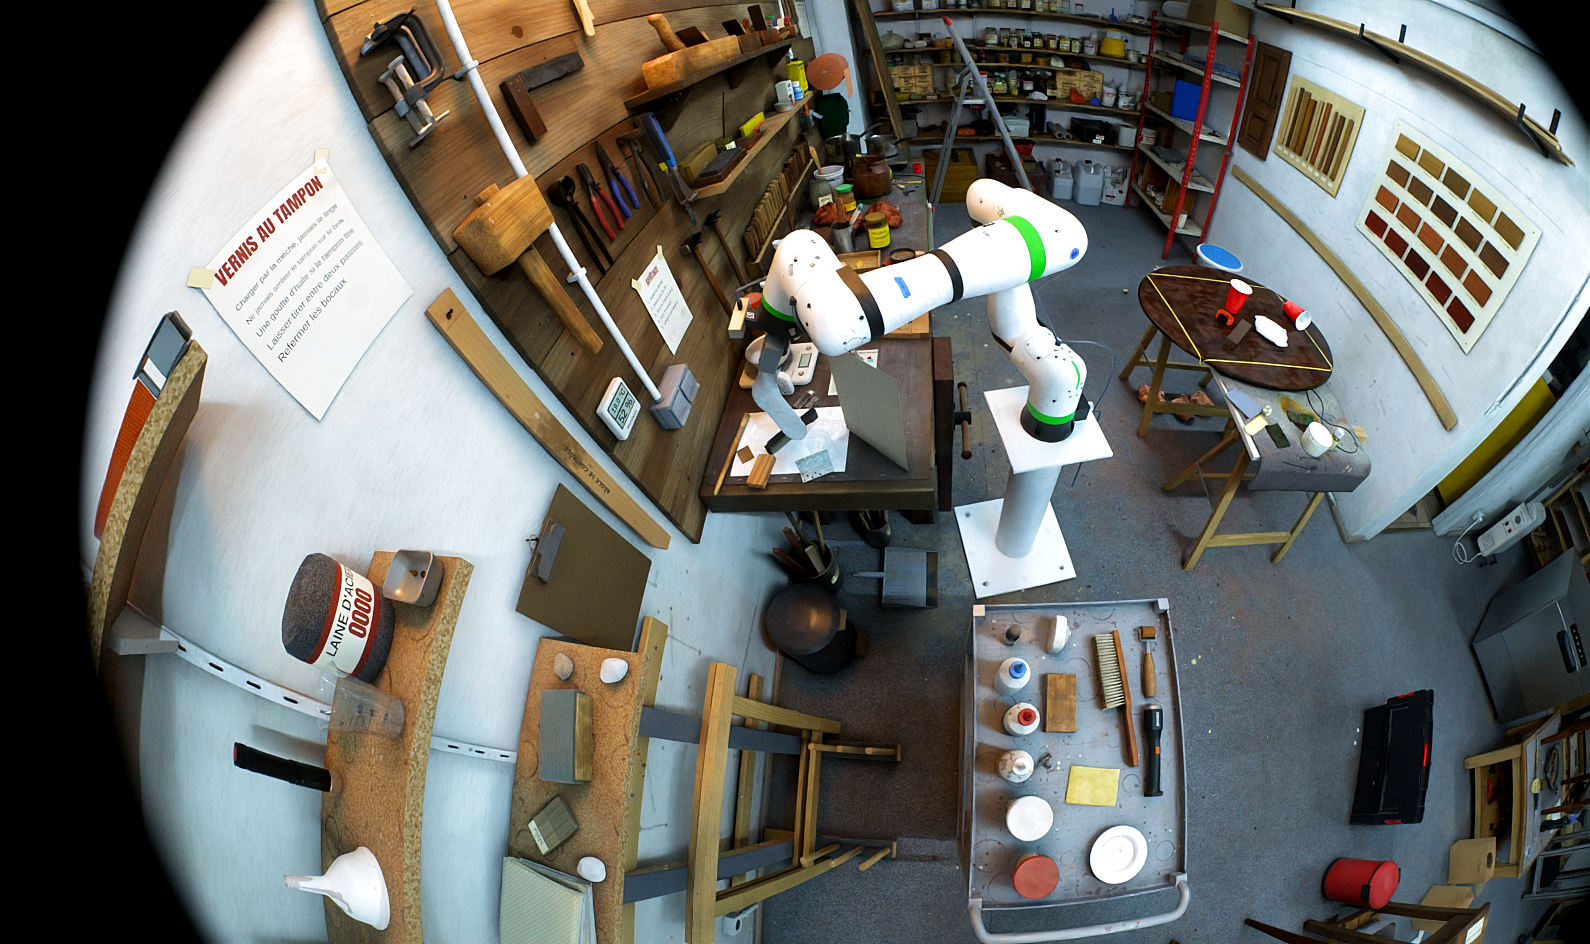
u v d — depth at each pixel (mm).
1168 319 1386
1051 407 1100
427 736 232
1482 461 1204
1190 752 1393
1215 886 1106
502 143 372
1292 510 1794
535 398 583
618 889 418
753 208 1367
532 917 345
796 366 1268
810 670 1748
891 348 1293
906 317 677
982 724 873
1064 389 1036
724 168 905
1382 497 1376
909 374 1232
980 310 2680
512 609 559
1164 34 2021
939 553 1929
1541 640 624
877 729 1612
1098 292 2698
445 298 386
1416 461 1140
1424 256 833
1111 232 3117
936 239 3187
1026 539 1717
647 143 711
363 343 285
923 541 1964
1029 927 1178
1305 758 1256
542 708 503
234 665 118
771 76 1332
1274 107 1361
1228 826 1215
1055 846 730
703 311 1115
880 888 1317
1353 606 1503
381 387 324
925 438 1119
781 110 1282
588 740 508
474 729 448
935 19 2335
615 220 688
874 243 1553
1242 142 1796
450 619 278
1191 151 2067
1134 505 1926
